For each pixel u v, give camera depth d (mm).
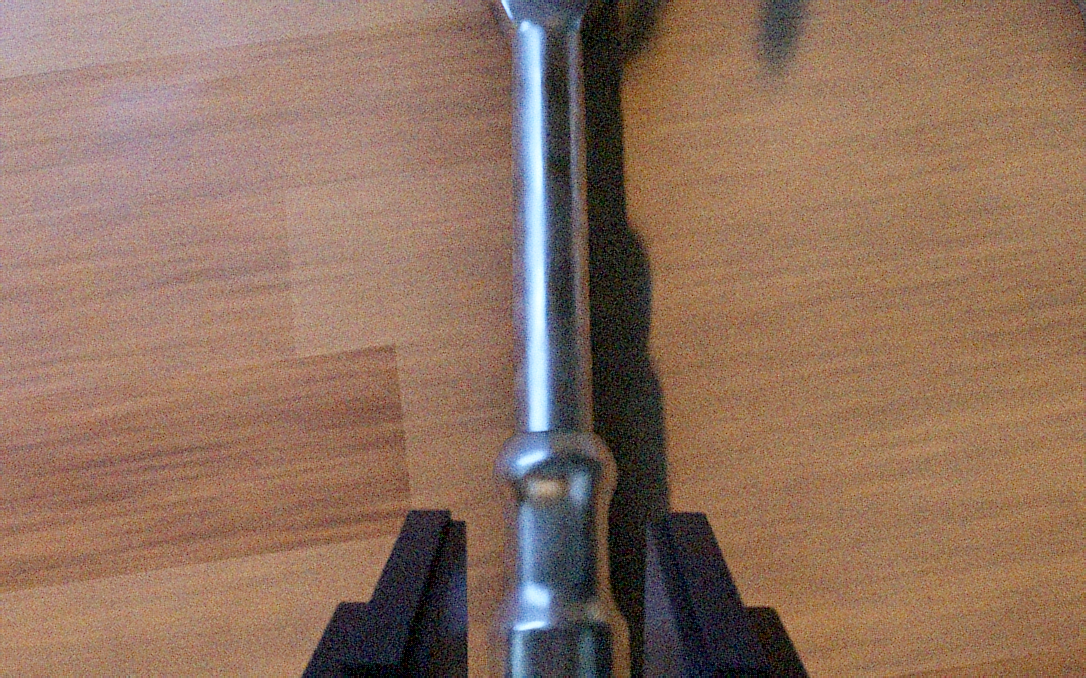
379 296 206
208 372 202
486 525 190
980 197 208
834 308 202
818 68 219
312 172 215
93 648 186
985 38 220
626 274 205
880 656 181
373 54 224
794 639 182
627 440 195
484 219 210
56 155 219
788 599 184
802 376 197
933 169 210
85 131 220
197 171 216
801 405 196
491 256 208
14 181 217
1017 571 184
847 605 184
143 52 226
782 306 202
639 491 191
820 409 195
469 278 206
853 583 185
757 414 195
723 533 188
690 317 202
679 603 94
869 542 187
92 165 218
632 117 217
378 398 199
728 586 95
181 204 214
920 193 209
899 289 202
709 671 81
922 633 182
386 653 81
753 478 191
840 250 205
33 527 193
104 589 189
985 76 217
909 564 185
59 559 191
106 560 191
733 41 222
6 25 230
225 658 184
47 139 220
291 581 188
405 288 206
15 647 186
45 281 209
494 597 186
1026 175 209
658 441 194
